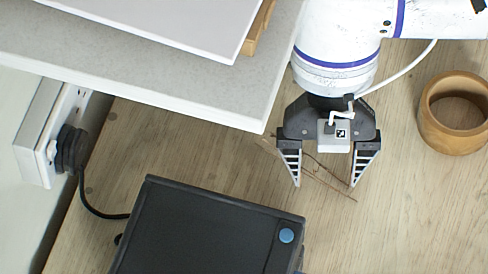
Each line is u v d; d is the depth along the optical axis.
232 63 1.066
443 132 1.646
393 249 1.622
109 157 1.685
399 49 1.763
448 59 1.755
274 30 1.116
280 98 1.726
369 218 1.642
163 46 1.108
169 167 1.678
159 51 1.106
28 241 1.594
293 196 1.657
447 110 1.717
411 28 1.456
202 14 1.084
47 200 1.627
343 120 1.528
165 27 1.078
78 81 1.108
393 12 1.440
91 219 1.643
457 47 1.764
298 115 1.568
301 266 1.582
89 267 1.611
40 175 1.486
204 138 1.698
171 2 1.090
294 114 1.573
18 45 1.109
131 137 1.699
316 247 1.623
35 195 1.573
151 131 1.703
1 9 1.127
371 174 1.672
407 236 1.630
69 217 1.644
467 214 1.644
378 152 1.607
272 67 1.098
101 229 1.636
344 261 1.614
